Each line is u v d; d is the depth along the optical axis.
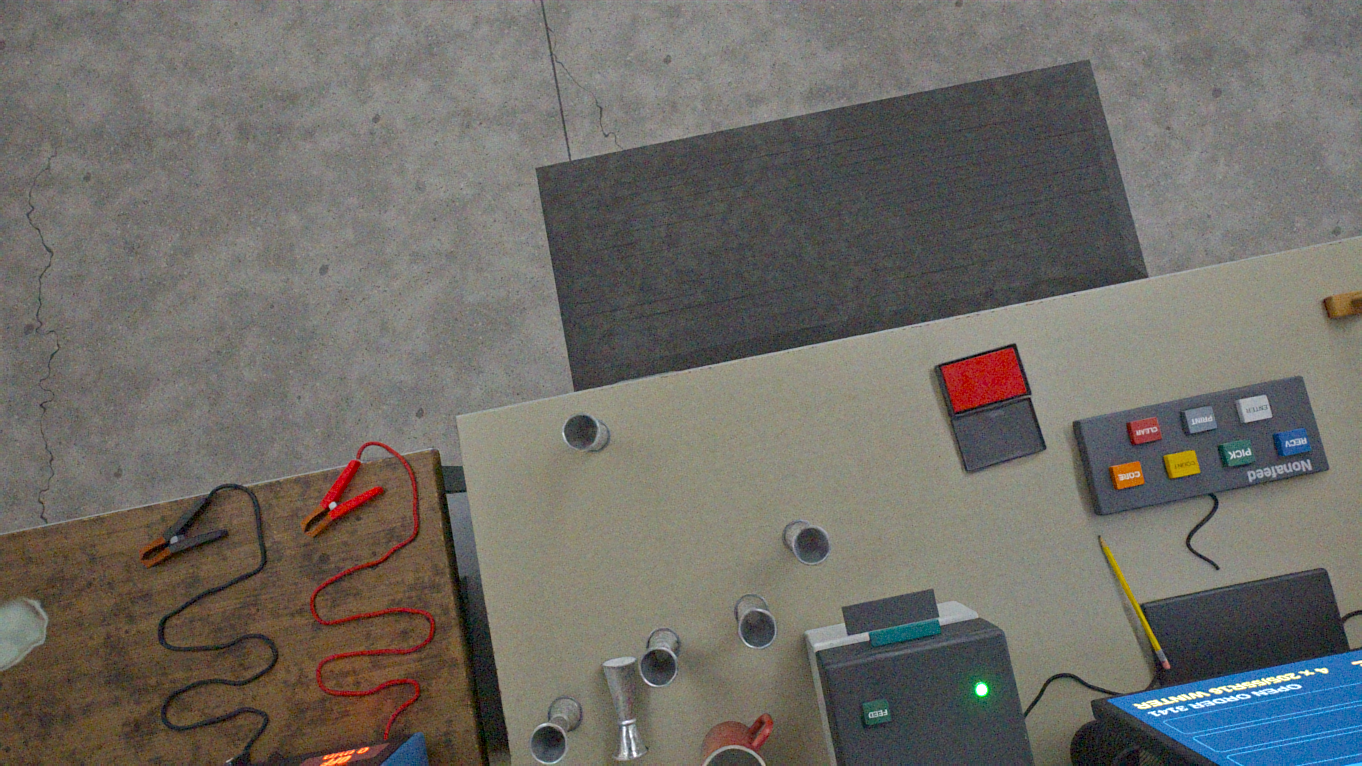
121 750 1.045
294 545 1.072
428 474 1.079
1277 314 1.019
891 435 1.012
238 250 2.017
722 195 1.991
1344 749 0.666
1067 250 1.957
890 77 2.032
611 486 1.012
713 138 2.017
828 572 0.994
